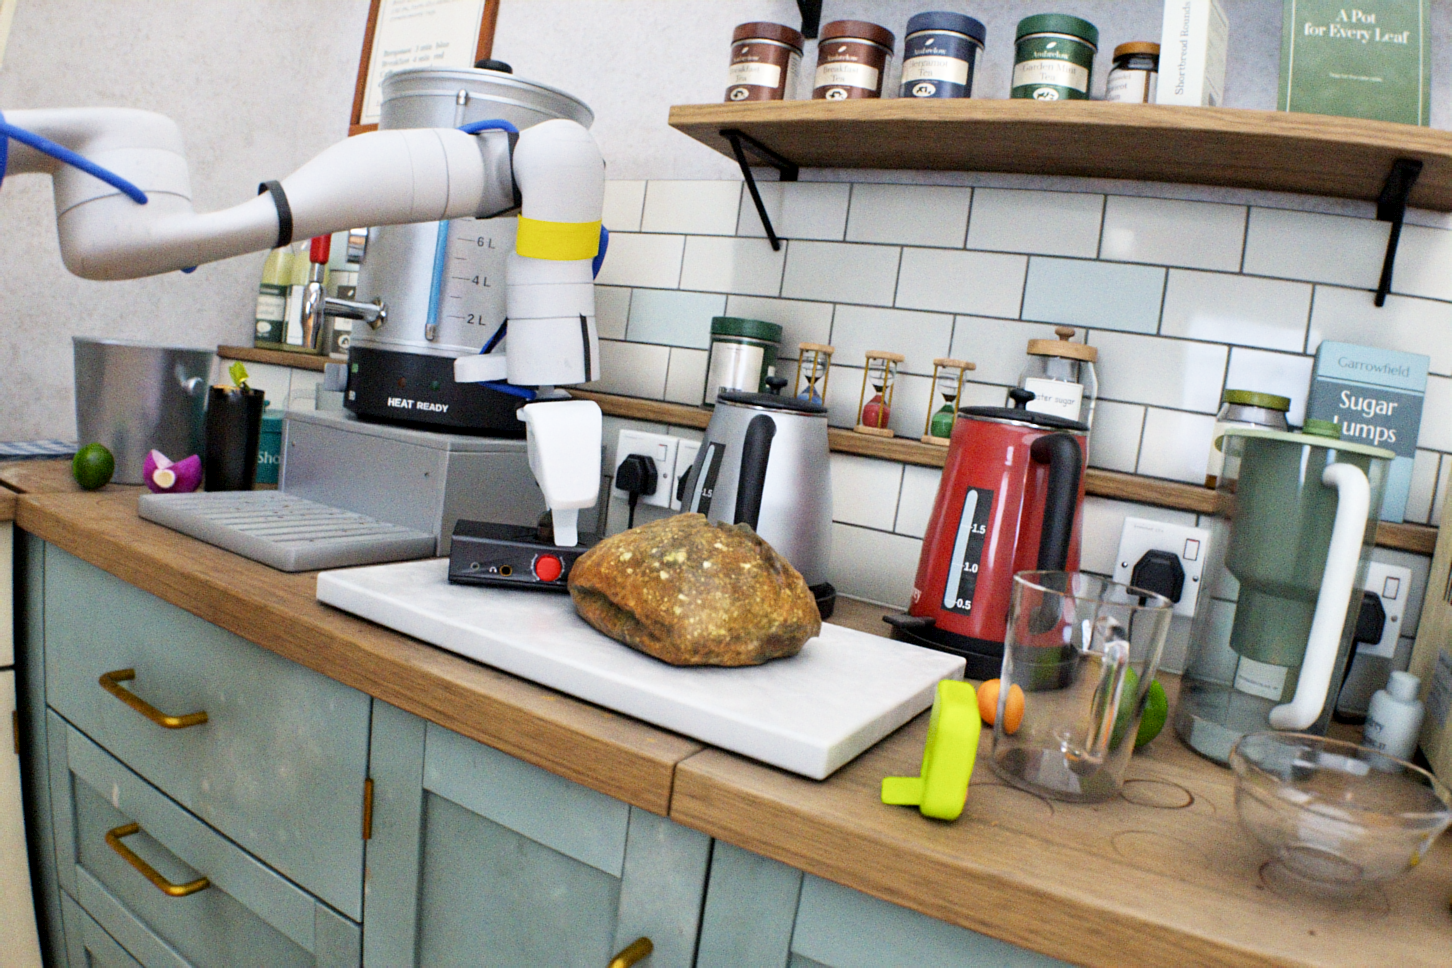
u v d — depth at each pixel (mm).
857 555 1078
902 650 760
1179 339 991
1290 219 923
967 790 552
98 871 990
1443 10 823
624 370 1345
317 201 616
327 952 752
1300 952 386
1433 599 744
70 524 904
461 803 659
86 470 1046
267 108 1648
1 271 1292
